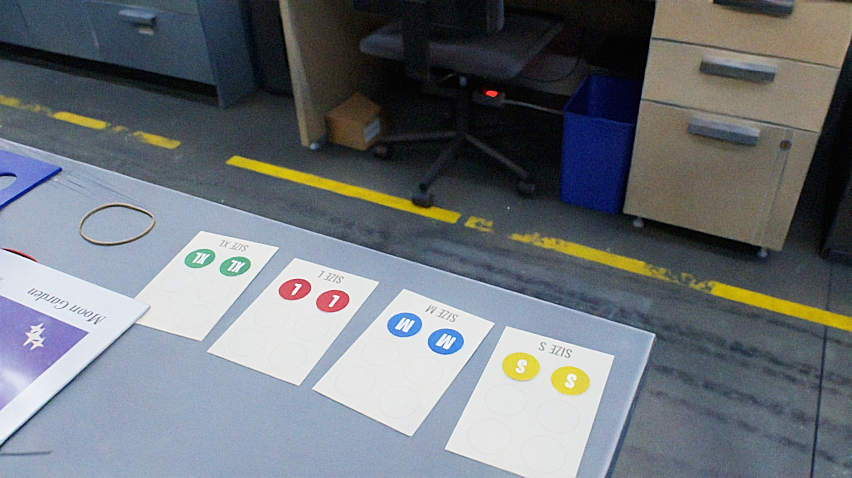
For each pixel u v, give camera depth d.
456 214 2.077
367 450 0.415
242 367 0.470
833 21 1.436
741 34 1.537
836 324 1.662
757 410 1.475
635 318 1.708
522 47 1.891
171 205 0.627
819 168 2.206
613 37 2.339
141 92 2.831
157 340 0.493
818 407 1.476
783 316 1.692
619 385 0.446
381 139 2.296
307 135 2.337
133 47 2.701
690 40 1.596
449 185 2.202
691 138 1.728
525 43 1.912
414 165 2.303
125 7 2.596
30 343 0.489
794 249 1.892
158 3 2.506
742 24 1.524
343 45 2.390
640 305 1.744
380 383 0.454
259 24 2.586
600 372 0.454
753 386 1.526
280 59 2.635
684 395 1.516
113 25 2.683
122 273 0.553
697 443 1.417
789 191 1.686
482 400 0.440
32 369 0.469
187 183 2.269
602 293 1.784
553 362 0.463
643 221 2.017
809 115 1.565
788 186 1.680
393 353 0.475
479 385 0.450
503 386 0.448
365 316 0.505
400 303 0.513
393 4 1.788
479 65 1.828
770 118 1.610
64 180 0.669
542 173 2.237
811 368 1.558
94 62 2.977
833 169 2.072
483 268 1.879
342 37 2.372
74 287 0.536
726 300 1.745
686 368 1.576
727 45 1.564
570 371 0.455
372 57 2.581
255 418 0.436
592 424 0.423
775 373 1.552
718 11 1.532
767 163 1.673
